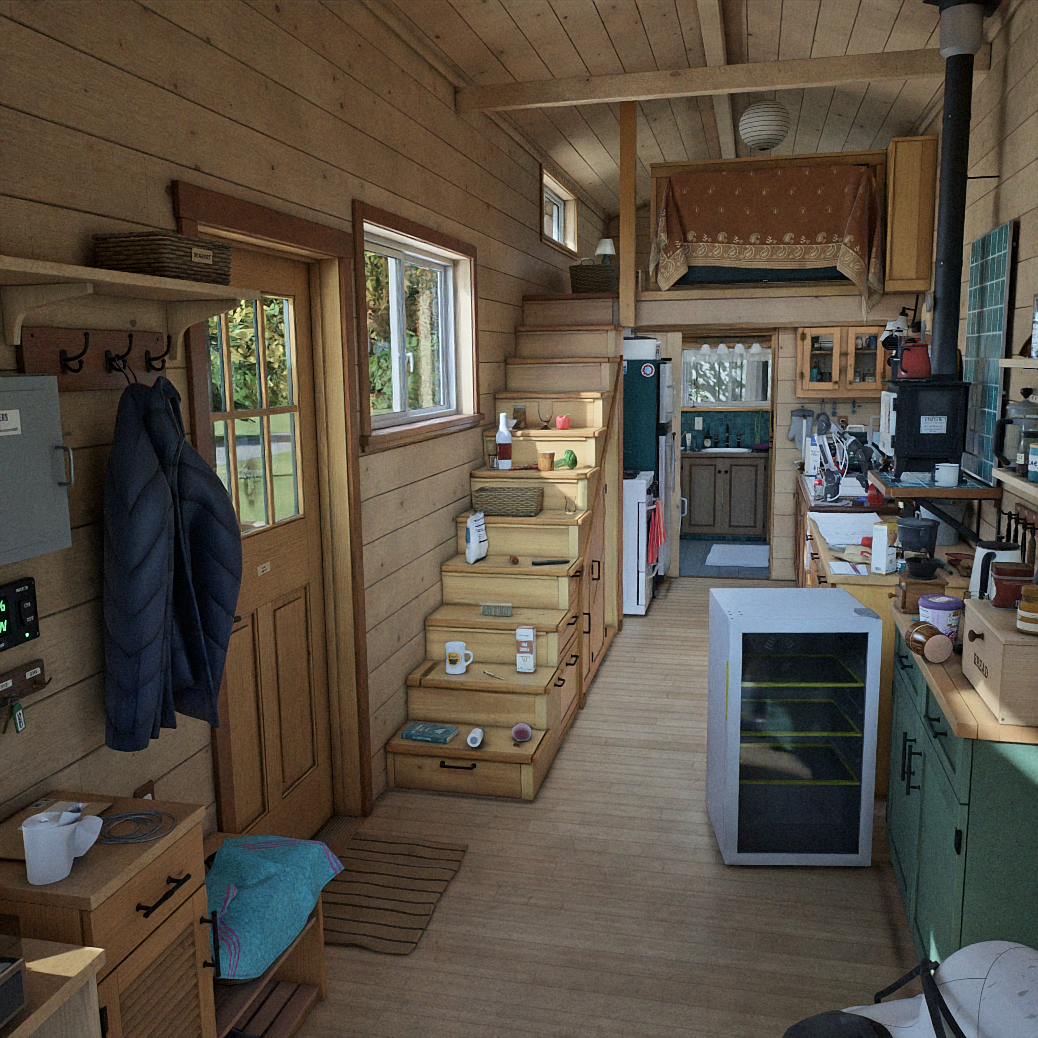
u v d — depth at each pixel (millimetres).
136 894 1768
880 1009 628
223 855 2432
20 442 1785
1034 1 3467
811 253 5588
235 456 2972
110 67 2181
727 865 3328
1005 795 2149
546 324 6074
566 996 2655
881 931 2933
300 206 3102
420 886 3210
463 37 4216
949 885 2259
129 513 2026
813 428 7326
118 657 2090
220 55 2622
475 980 2729
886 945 2863
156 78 2348
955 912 2216
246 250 2991
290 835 3375
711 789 3597
